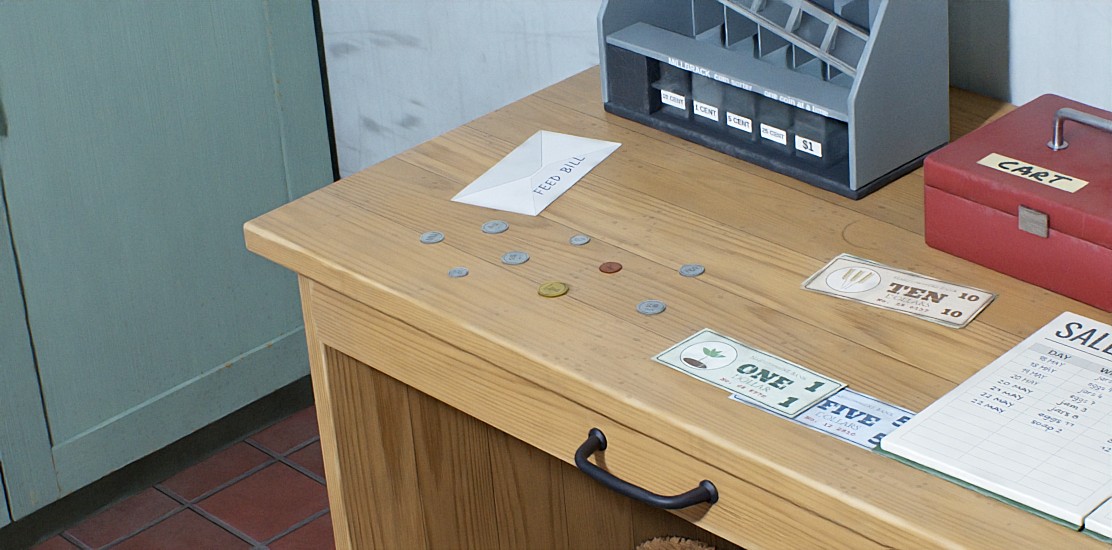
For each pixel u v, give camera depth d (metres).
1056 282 2.242
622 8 2.613
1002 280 2.278
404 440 2.670
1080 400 2.070
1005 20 2.571
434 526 2.737
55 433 3.310
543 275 2.349
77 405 3.321
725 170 2.510
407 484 2.691
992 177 2.262
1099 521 1.919
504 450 2.777
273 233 2.464
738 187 2.475
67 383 3.300
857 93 2.383
